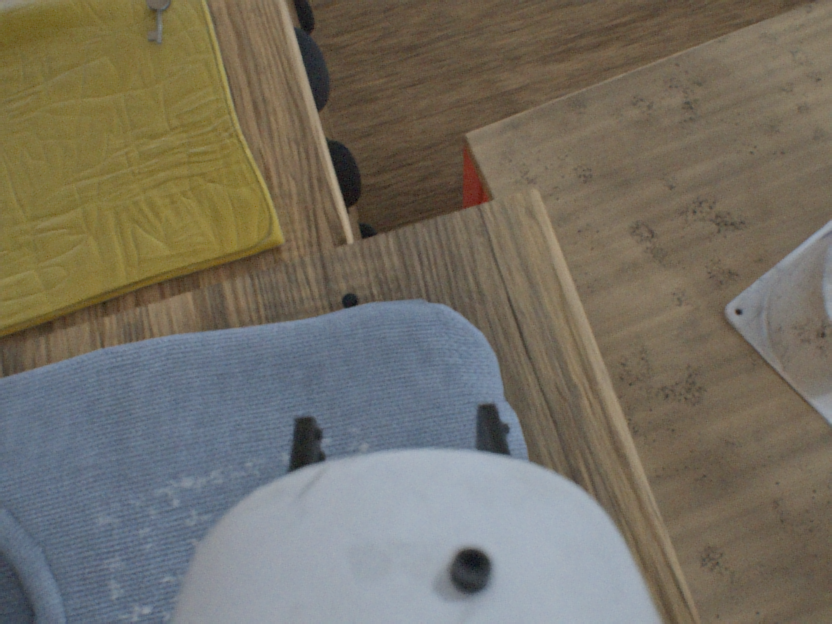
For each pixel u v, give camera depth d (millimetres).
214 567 93
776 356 421
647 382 431
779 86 476
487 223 332
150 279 422
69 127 458
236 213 429
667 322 439
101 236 434
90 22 478
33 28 476
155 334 331
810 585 393
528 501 94
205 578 93
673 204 460
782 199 455
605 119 481
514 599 79
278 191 434
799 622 388
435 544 85
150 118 454
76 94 464
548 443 302
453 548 84
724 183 461
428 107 1343
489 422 128
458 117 1332
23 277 431
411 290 326
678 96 481
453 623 75
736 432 418
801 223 449
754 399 422
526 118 486
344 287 329
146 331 332
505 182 474
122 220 436
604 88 487
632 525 290
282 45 463
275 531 91
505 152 480
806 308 379
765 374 426
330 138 952
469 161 502
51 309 423
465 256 328
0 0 488
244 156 439
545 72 1342
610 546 95
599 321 443
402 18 1402
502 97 1335
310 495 95
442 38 1382
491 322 319
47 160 452
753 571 397
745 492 409
